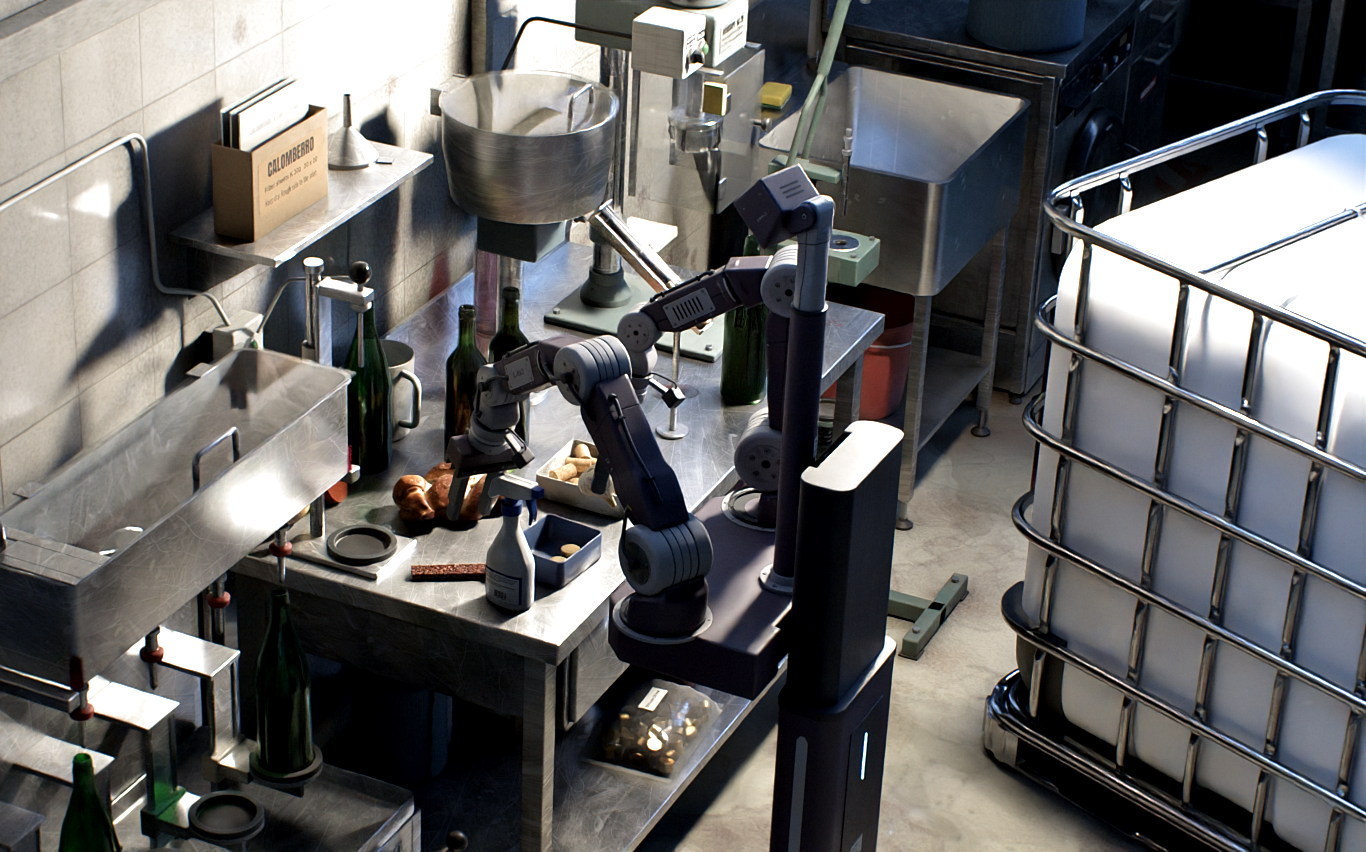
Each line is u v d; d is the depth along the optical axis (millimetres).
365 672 5179
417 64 5148
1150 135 7761
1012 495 6761
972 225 6437
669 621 4149
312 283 4509
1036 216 6947
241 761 4513
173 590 3918
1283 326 5006
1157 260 5054
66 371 4351
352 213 4637
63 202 4240
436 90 4997
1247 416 5022
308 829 4506
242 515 4045
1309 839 5241
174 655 4481
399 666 4737
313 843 4474
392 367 4974
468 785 5225
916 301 6339
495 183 4898
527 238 5020
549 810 4686
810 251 4054
